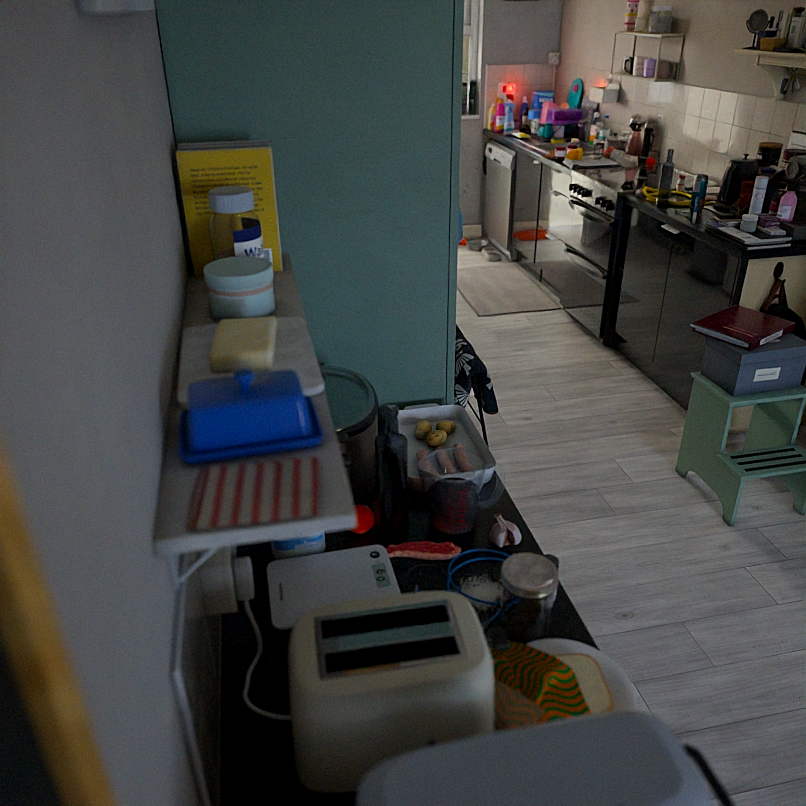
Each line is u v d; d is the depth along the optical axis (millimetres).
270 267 1193
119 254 705
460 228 3756
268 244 1398
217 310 1191
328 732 884
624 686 1076
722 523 2883
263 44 1383
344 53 1419
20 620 298
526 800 611
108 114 729
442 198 1593
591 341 4444
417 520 1456
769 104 3603
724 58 3906
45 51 509
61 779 345
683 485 3112
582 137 5407
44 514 397
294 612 1214
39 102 478
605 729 670
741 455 2865
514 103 5964
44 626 314
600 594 2545
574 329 4610
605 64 5157
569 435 3482
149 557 687
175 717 732
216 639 1120
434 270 1667
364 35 1412
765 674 2235
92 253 587
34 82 472
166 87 1384
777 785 1919
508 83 5871
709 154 4109
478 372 2705
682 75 4287
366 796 623
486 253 5874
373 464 1497
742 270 3061
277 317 1213
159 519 738
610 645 2343
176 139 1428
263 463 817
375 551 1344
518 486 3119
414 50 1443
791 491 2958
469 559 1352
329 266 1611
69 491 449
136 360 734
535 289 5244
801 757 1989
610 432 3502
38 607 309
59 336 465
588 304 4513
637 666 2267
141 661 602
